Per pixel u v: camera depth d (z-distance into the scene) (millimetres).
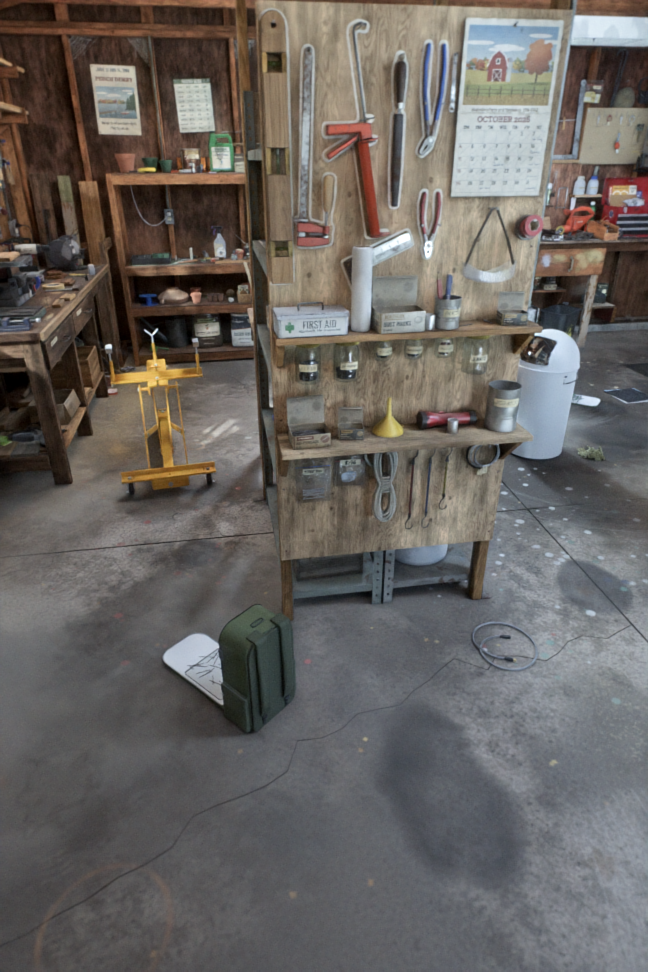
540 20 1525
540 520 2981
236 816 1646
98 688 2048
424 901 1456
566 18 1540
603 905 1446
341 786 1723
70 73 4568
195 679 2059
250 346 5400
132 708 1972
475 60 1543
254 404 4408
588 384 4759
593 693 2018
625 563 2662
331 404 1929
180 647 2196
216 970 1334
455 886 1486
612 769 1767
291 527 2120
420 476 2108
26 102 4678
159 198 5129
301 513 2100
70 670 2120
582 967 1336
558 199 5569
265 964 1343
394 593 2486
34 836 1600
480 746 1838
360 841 1584
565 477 3380
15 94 4644
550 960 1348
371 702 1989
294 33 1464
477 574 2385
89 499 3187
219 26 4581
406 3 4185
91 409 4335
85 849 1569
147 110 4827
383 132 1594
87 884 1494
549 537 2847
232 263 4960
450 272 1794
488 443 1894
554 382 3343
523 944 1375
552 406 3410
